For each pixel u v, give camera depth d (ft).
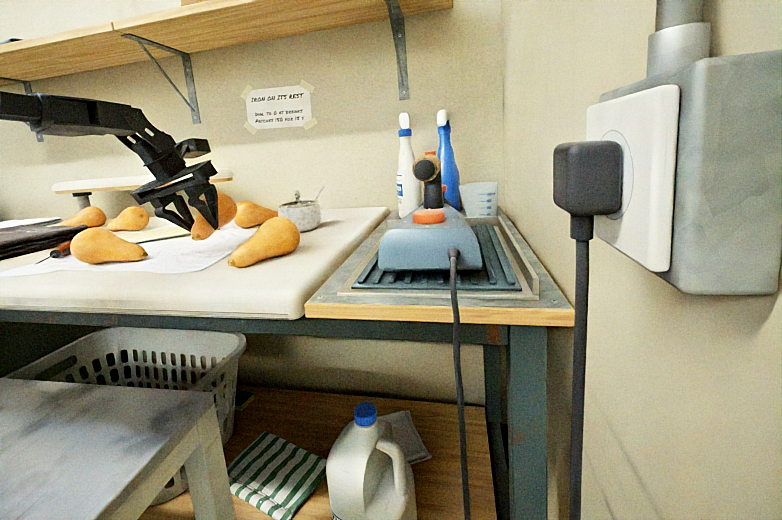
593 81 1.049
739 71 0.429
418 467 2.796
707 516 0.631
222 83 3.528
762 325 0.495
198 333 3.562
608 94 0.695
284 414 3.497
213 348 3.519
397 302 1.315
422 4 2.807
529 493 1.421
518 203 2.457
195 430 1.490
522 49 2.070
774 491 0.489
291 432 3.260
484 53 2.941
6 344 3.373
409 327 1.420
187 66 3.566
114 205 4.123
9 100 1.325
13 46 3.058
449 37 2.979
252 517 2.512
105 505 1.096
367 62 3.170
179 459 1.397
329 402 3.613
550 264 1.656
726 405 0.572
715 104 0.440
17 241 2.447
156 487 1.284
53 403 1.613
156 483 1.285
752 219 0.454
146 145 1.764
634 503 0.912
